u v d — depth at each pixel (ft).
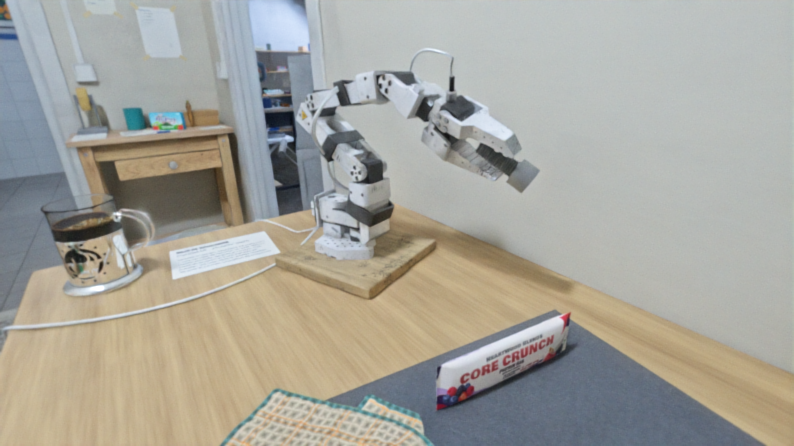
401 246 1.891
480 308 1.472
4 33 12.849
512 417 0.988
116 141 4.998
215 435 0.968
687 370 1.152
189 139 5.596
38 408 1.056
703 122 1.188
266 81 20.059
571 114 1.527
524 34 1.614
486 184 1.983
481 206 2.048
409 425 0.941
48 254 7.775
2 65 13.021
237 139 6.091
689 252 1.300
